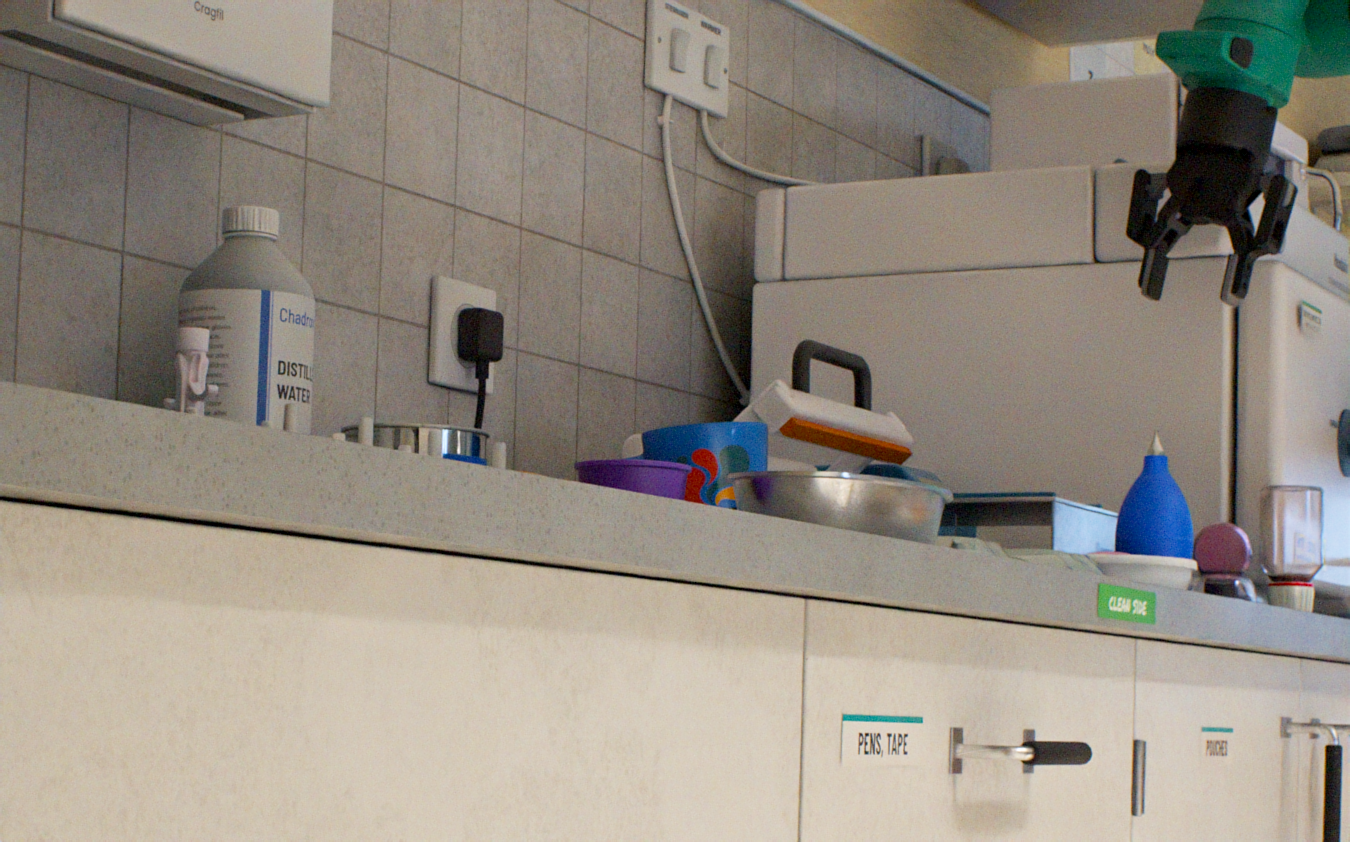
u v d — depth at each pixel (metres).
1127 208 2.265
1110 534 2.020
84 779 0.875
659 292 2.424
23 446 0.806
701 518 1.171
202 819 0.927
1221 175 2.139
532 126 2.239
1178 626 1.730
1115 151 2.778
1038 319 2.302
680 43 2.422
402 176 2.077
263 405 1.732
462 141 2.149
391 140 2.064
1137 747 1.748
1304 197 3.006
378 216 2.050
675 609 1.215
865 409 2.172
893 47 2.887
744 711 1.273
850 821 1.374
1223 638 1.814
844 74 2.760
